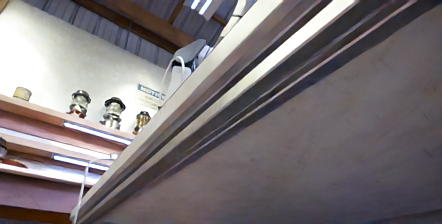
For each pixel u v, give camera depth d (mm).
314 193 620
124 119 2217
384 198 674
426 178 538
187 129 287
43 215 1538
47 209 1079
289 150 408
